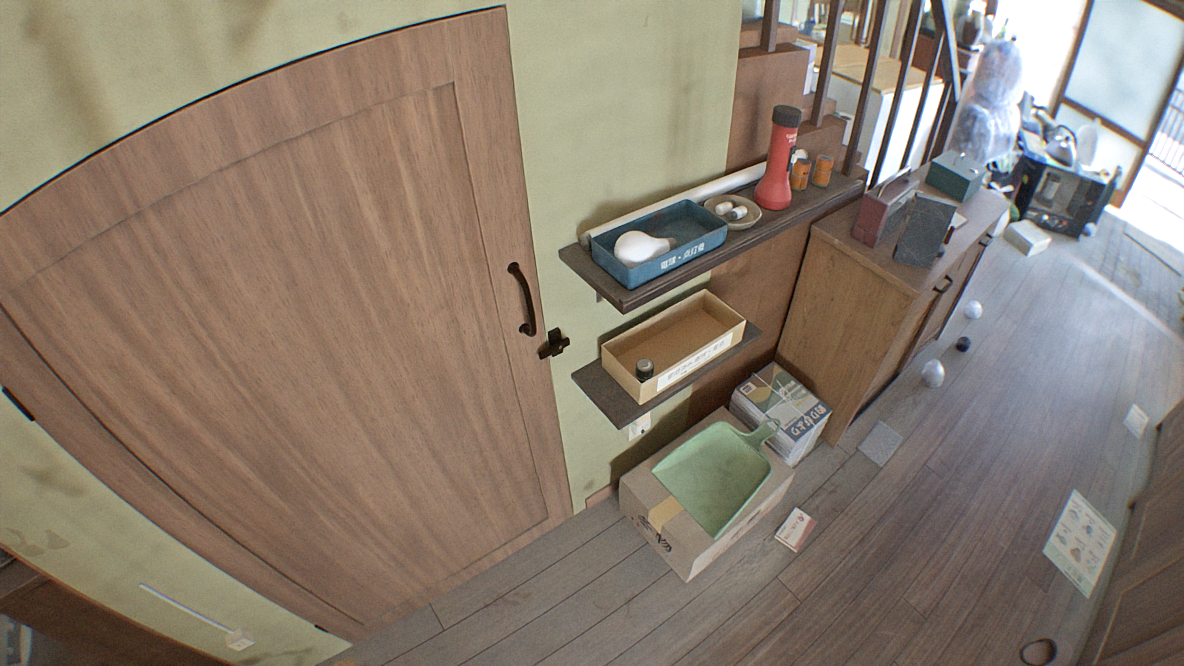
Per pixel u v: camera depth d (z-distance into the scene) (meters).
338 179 0.516
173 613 0.668
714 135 0.850
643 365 0.930
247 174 0.442
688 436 1.389
